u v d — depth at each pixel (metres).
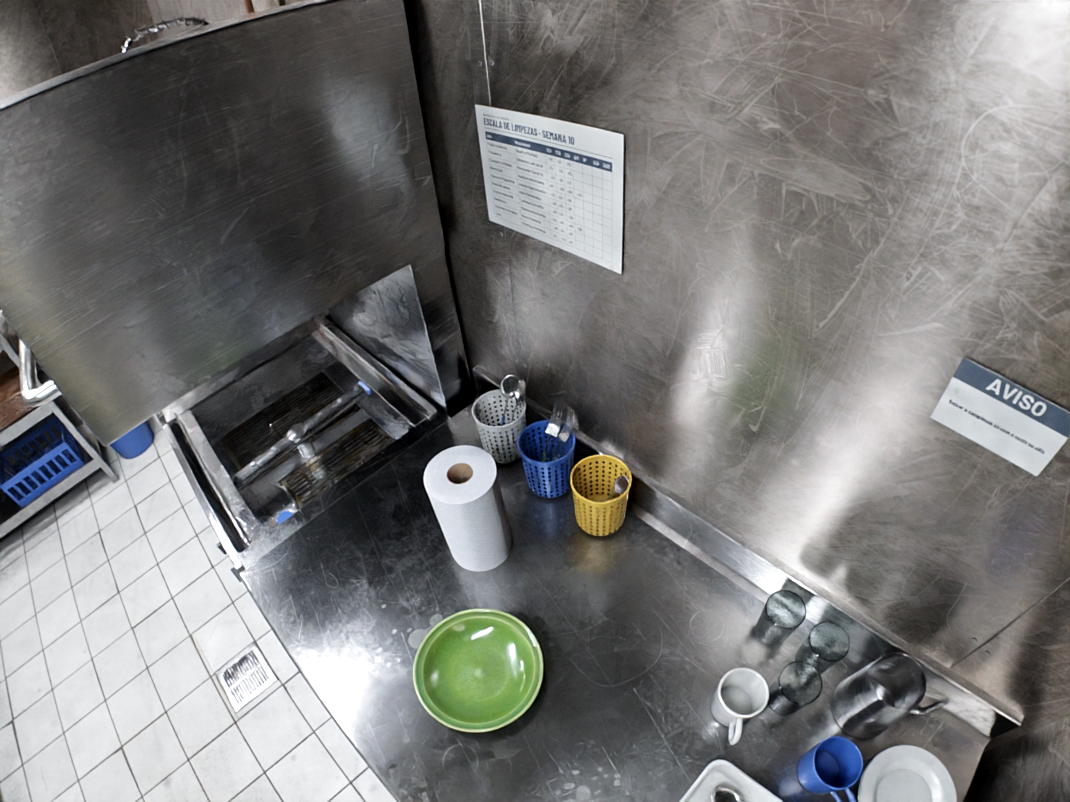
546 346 1.044
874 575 0.745
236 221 0.724
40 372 2.113
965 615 0.646
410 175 0.919
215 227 0.704
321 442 1.473
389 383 1.401
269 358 1.532
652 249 0.725
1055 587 0.520
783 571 0.878
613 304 0.845
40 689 1.540
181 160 0.619
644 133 0.623
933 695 0.664
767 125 0.510
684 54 0.523
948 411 0.527
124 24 1.745
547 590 0.987
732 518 0.927
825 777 0.705
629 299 0.813
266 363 1.530
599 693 0.844
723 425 0.818
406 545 1.066
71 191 0.526
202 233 0.692
